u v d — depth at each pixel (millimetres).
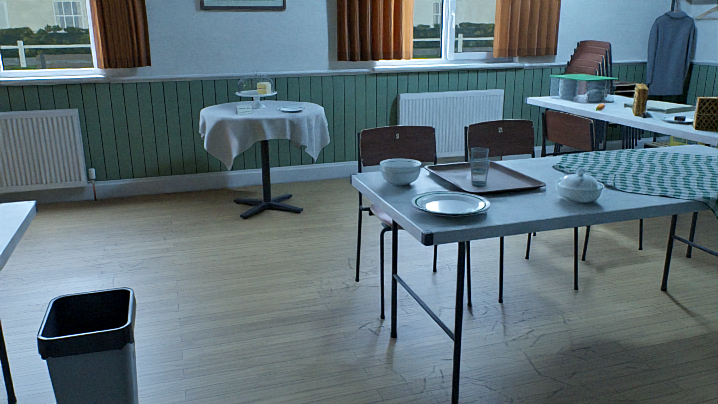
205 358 2503
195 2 4596
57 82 4453
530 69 5634
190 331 2720
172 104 4737
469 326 2748
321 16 4916
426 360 2477
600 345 2582
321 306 2948
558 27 5550
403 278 3260
